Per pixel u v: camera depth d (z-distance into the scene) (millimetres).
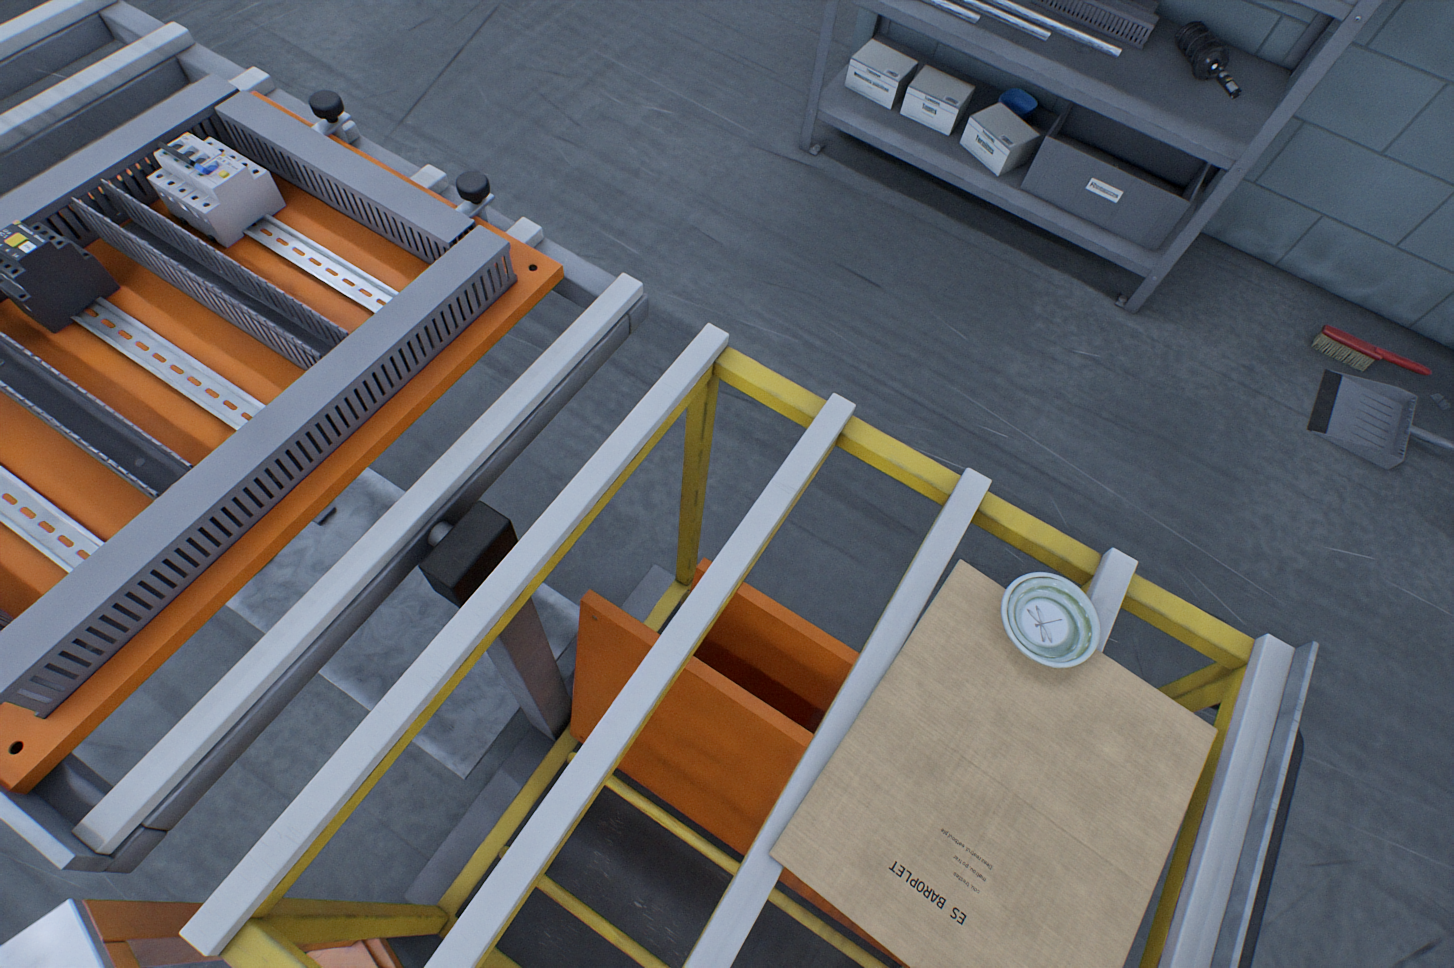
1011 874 674
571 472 1840
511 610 780
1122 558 837
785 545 1802
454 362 853
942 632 773
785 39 2705
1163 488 1970
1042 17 2011
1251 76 1979
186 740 670
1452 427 2151
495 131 2359
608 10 2691
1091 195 2132
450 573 770
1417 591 1895
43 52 1094
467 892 1291
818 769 706
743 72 2599
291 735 1515
